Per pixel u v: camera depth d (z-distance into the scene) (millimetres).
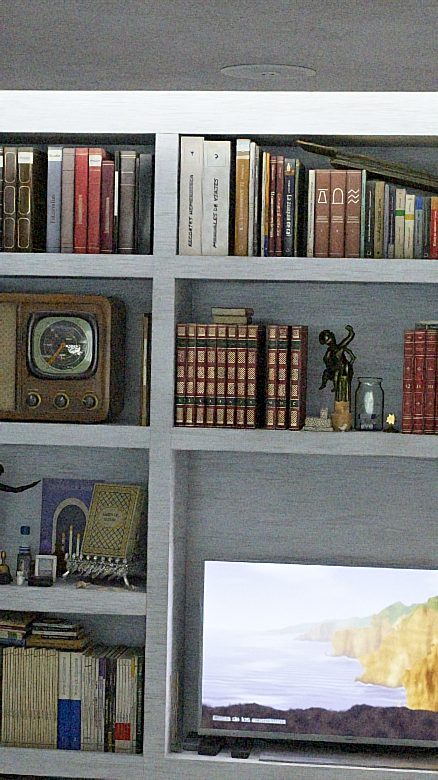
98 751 4896
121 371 5013
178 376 4825
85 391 4858
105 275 4820
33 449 5193
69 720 4908
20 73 4284
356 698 4869
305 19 3439
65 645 4903
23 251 4872
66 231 4856
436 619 4831
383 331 5040
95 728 4893
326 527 5083
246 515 5113
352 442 4744
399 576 4841
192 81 4359
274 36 3651
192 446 4804
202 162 4787
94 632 5188
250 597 4900
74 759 4881
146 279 5023
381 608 4851
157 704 4843
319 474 5080
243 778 4817
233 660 4913
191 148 4789
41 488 5194
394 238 4742
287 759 4823
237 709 4916
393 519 5055
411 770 4765
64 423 4888
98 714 4893
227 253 4786
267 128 4745
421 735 4848
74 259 4831
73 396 4864
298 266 4747
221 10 3361
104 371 4844
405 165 5015
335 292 5055
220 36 3666
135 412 5147
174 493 4885
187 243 4800
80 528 5160
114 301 4936
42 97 4826
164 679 4837
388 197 4720
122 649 5013
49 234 4864
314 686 4884
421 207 4711
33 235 4897
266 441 4776
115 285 5142
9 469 5206
